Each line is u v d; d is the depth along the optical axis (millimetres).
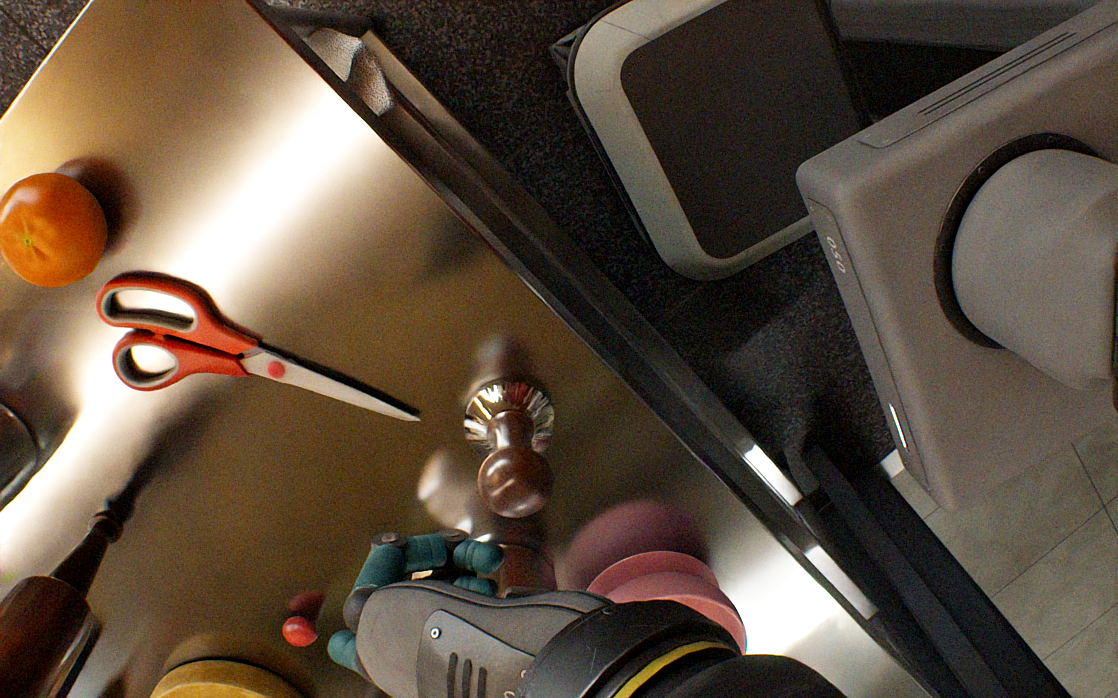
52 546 493
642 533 541
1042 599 1821
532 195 1259
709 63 965
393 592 217
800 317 1405
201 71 387
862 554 1437
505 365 477
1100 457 1649
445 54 1154
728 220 1053
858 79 970
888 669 639
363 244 437
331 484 497
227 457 481
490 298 459
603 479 519
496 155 1226
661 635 163
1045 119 430
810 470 1481
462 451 498
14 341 432
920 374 492
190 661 547
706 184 1029
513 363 477
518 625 191
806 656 616
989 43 650
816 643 611
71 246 370
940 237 452
